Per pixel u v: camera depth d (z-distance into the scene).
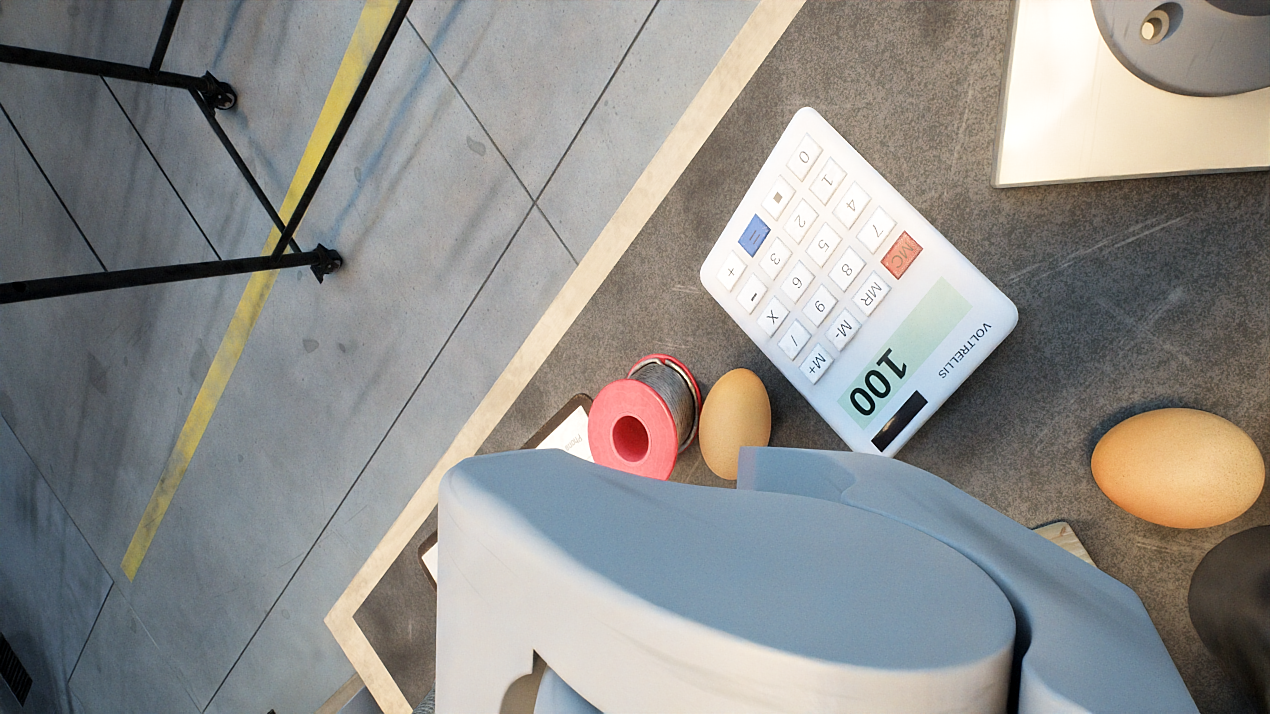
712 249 0.340
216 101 1.624
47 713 2.986
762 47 0.319
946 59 0.288
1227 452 0.249
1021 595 0.061
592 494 0.082
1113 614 0.059
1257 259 0.264
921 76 0.293
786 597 0.057
